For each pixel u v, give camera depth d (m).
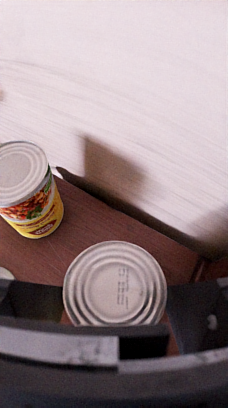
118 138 0.191
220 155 0.145
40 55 0.145
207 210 0.207
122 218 0.268
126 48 0.112
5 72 0.183
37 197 0.173
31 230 0.216
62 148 0.259
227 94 0.104
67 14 0.104
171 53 0.101
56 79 0.163
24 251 0.233
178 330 0.102
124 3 0.085
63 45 0.129
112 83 0.142
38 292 0.088
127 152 0.201
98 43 0.117
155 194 0.236
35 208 0.182
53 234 0.247
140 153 0.193
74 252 0.240
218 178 0.164
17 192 0.160
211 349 0.062
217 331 0.061
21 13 0.112
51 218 0.223
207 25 0.077
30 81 0.179
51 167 0.325
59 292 0.125
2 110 0.254
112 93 0.150
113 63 0.126
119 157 0.215
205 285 0.075
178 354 0.192
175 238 0.300
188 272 0.241
